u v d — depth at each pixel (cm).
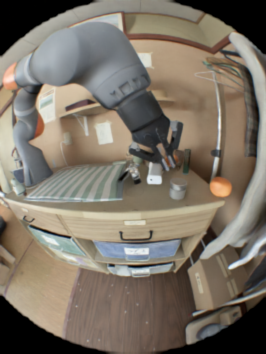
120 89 11.3
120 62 8.2
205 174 77.5
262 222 16.6
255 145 18.0
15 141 33.2
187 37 24.7
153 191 33.8
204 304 16.8
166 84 51.3
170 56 39.7
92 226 30.8
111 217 26.4
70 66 6.2
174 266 58.1
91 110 49.8
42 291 26.1
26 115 27.3
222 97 49.1
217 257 37.3
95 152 72.6
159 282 51.9
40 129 44.9
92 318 19.8
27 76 8.2
